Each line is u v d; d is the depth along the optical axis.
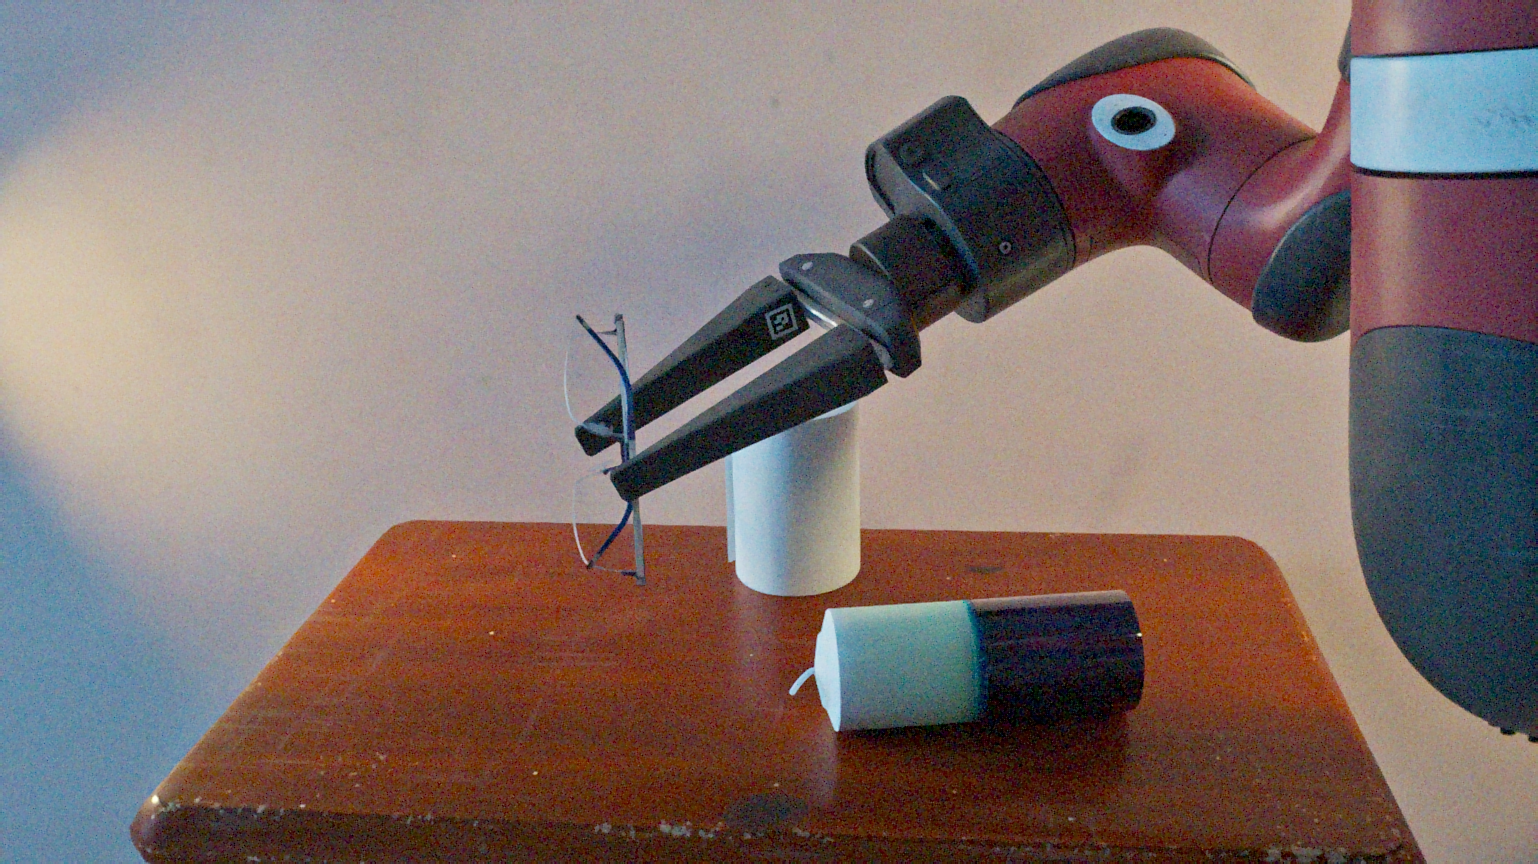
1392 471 0.430
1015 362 0.924
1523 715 0.434
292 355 0.998
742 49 0.886
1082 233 0.721
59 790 1.152
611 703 0.743
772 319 0.747
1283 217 0.648
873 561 0.896
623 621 0.829
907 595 0.851
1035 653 0.688
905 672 0.683
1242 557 0.888
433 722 0.730
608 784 0.674
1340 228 0.629
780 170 0.907
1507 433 0.398
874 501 0.969
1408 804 0.982
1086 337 0.912
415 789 0.674
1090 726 0.711
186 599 1.075
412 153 0.939
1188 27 0.844
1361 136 0.423
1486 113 0.381
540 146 0.925
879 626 0.692
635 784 0.673
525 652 0.797
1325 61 0.839
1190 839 0.623
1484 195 0.386
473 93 0.920
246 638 1.079
